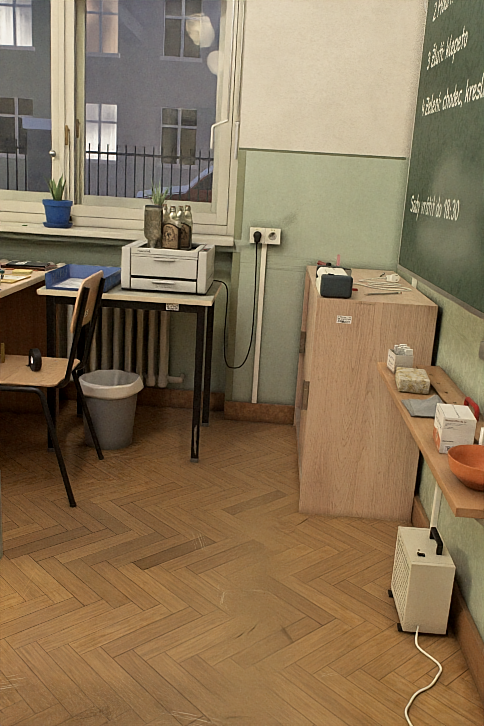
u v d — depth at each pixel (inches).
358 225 134.38
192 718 64.31
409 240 86.70
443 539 89.21
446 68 74.41
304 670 71.56
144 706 65.40
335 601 83.75
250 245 136.28
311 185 133.01
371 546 97.11
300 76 128.44
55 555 89.97
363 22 125.75
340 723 64.80
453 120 70.56
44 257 144.36
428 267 76.80
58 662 70.52
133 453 124.23
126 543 93.94
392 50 126.64
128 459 121.50
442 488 58.08
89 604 80.25
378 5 124.96
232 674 70.34
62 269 123.86
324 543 97.14
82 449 124.61
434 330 98.10
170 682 68.70
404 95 128.37
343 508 105.26
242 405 143.49
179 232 117.71
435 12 80.65
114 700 65.91
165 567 88.77
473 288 61.15
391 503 104.69
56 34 136.09
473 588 75.86
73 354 101.61
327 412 101.75
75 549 91.68
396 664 73.31
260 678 70.02
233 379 142.99
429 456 63.71
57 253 144.03
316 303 102.40
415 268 82.71
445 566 76.14
